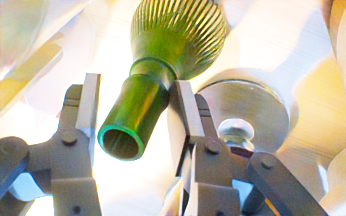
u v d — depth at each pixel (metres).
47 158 0.102
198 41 0.173
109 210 0.369
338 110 0.222
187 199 0.118
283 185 0.104
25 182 0.098
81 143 0.103
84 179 0.087
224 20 0.196
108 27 0.225
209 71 0.229
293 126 0.240
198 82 0.236
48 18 0.064
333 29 0.170
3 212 0.098
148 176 0.313
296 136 0.245
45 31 0.068
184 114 0.126
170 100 0.150
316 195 0.279
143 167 0.307
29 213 0.434
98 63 0.246
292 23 0.193
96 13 0.220
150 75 0.146
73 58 0.249
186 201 0.117
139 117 0.129
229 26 0.205
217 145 0.112
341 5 0.158
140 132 0.125
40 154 0.102
